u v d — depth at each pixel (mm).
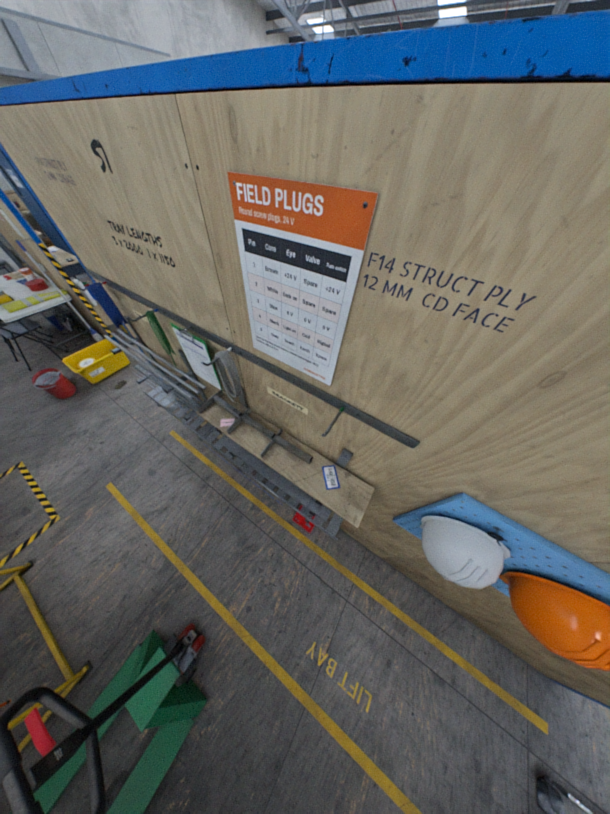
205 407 1070
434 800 1036
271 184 352
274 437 951
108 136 480
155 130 407
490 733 1170
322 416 761
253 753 1102
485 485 531
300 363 627
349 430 722
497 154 215
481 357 349
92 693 1198
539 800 1036
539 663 1212
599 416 308
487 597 996
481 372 364
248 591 1524
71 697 1184
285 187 343
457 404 430
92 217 761
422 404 481
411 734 1161
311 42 233
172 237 587
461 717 1203
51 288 2736
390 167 265
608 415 301
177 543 1684
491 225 249
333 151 285
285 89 270
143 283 876
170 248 624
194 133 370
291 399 807
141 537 1695
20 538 1643
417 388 461
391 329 408
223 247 508
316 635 1397
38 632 1335
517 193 224
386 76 220
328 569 1626
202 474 2039
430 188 258
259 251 453
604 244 213
